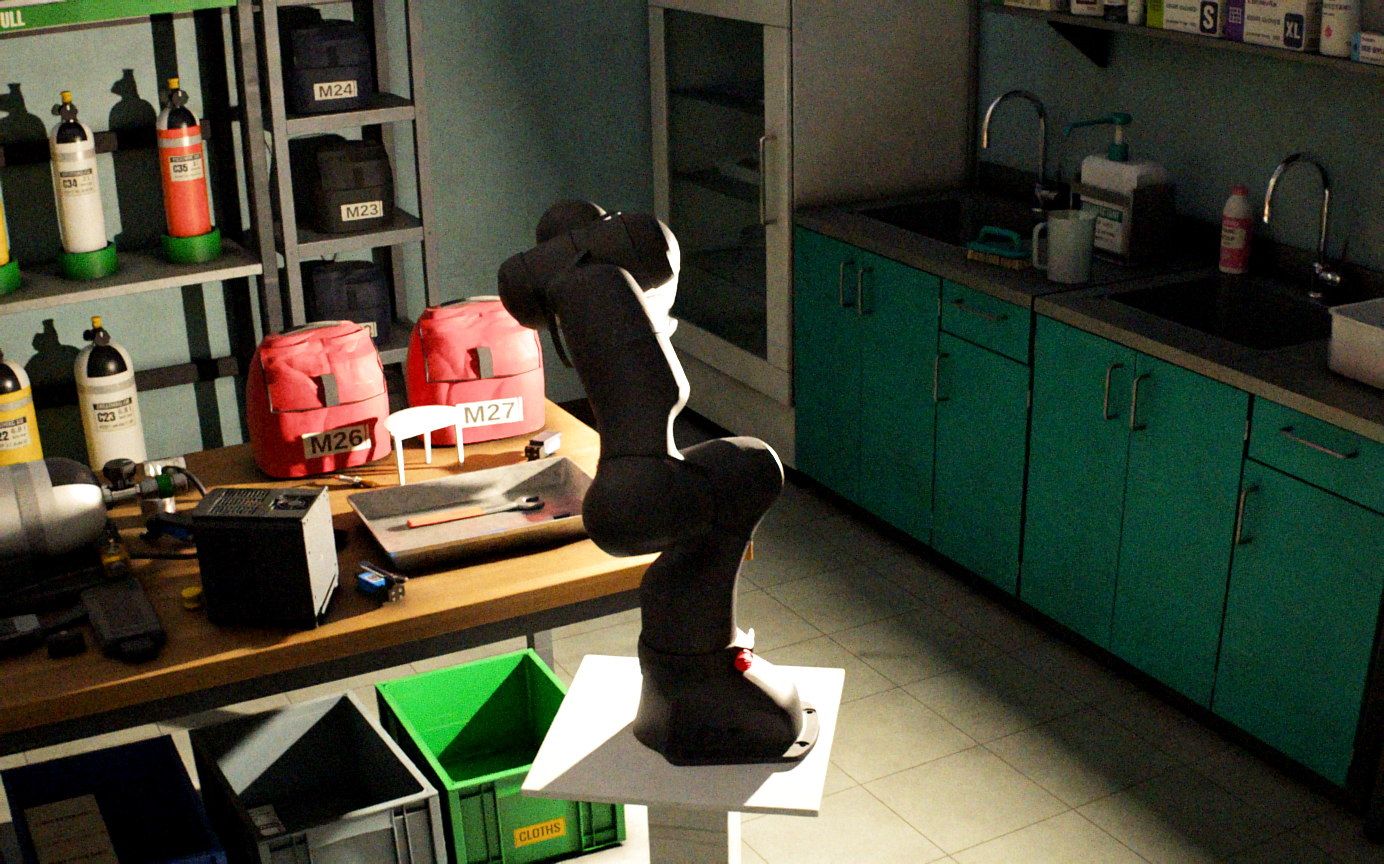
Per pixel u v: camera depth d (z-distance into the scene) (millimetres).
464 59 4712
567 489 2626
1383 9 3303
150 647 2093
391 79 4627
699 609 1888
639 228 1955
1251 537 3139
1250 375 3053
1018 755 3385
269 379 2629
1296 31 3255
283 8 4406
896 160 4531
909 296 4005
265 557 2147
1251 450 3094
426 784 2603
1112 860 3012
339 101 4281
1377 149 3407
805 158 4387
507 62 4779
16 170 4197
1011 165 4532
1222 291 3741
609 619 4021
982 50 4529
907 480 4181
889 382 4161
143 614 2173
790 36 4247
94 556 2334
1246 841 3046
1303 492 2993
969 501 3961
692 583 1889
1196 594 3312
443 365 2764
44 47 4125
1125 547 3483
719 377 5003
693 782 1890
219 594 2175
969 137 4625
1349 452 2873
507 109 4830
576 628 3978
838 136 4414
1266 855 2998
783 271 4499
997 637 3889
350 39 4245
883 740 3460
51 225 4293
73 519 2248
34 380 4407
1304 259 3646
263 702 3638
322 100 4263
